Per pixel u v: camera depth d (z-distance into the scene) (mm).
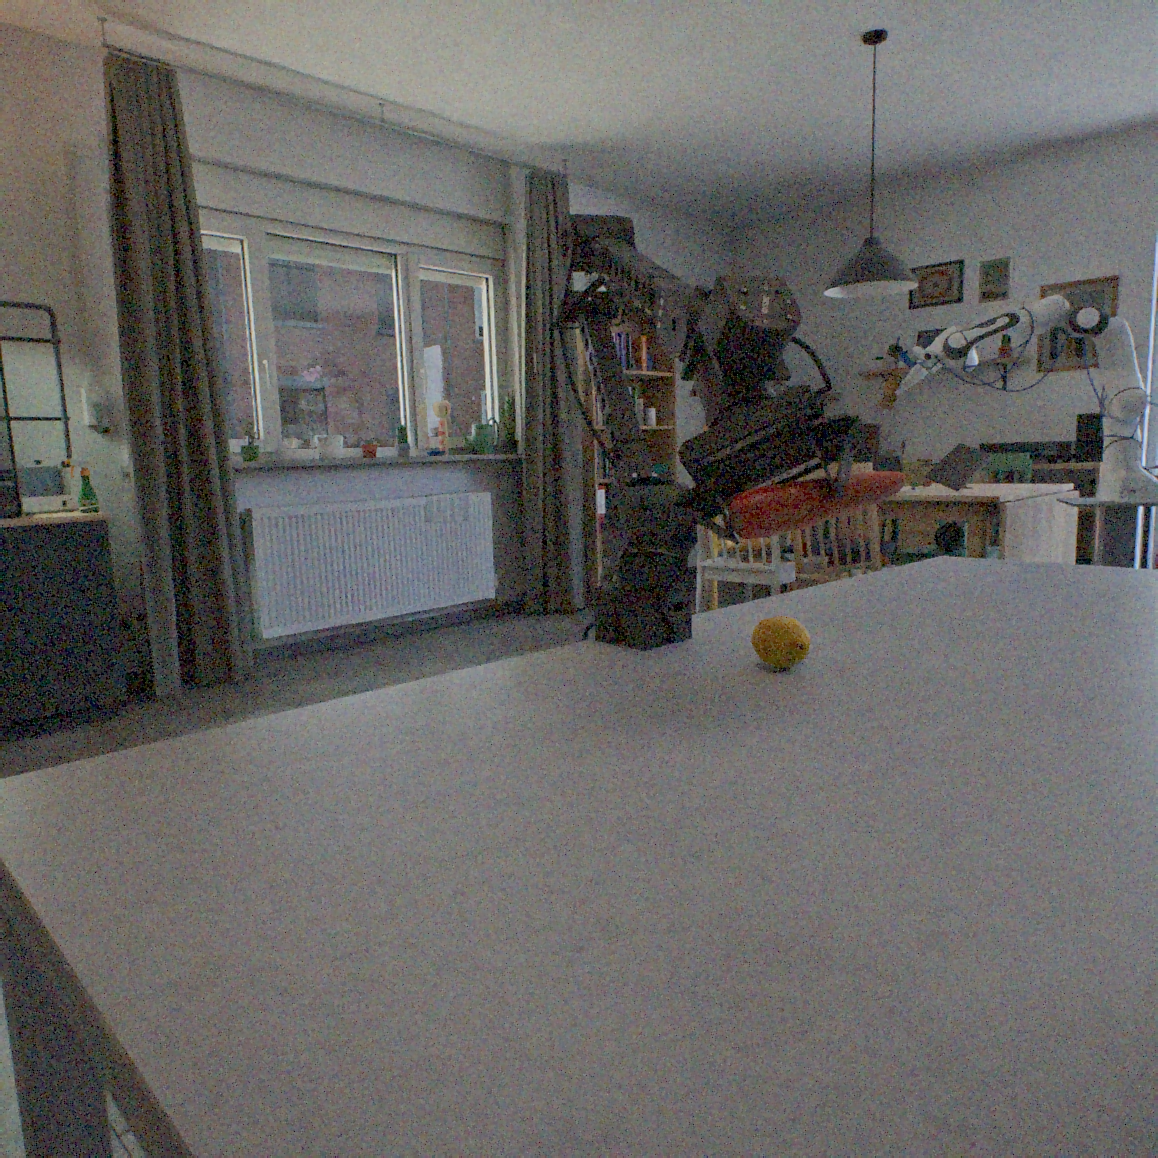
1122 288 4790
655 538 967
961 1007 346
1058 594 1252
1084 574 1426
